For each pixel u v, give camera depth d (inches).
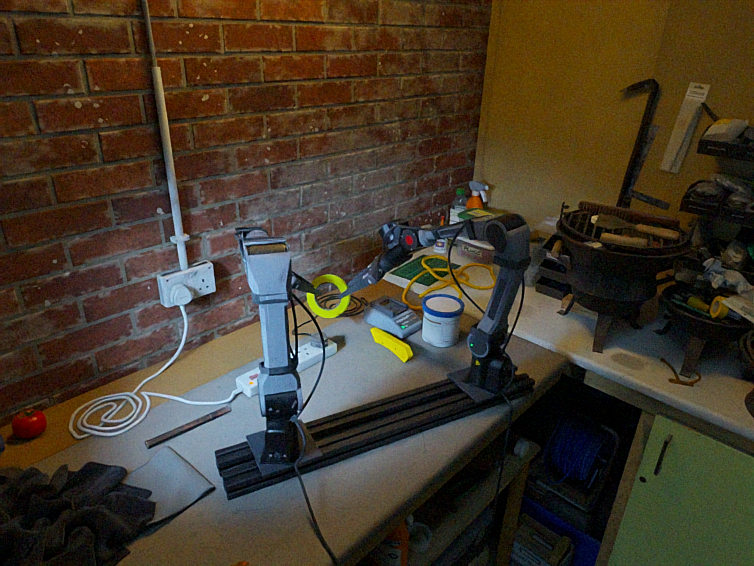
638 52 68.03
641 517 60.28
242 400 52.03
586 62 72.77
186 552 36.94
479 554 70.18
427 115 77.25
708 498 54.17
